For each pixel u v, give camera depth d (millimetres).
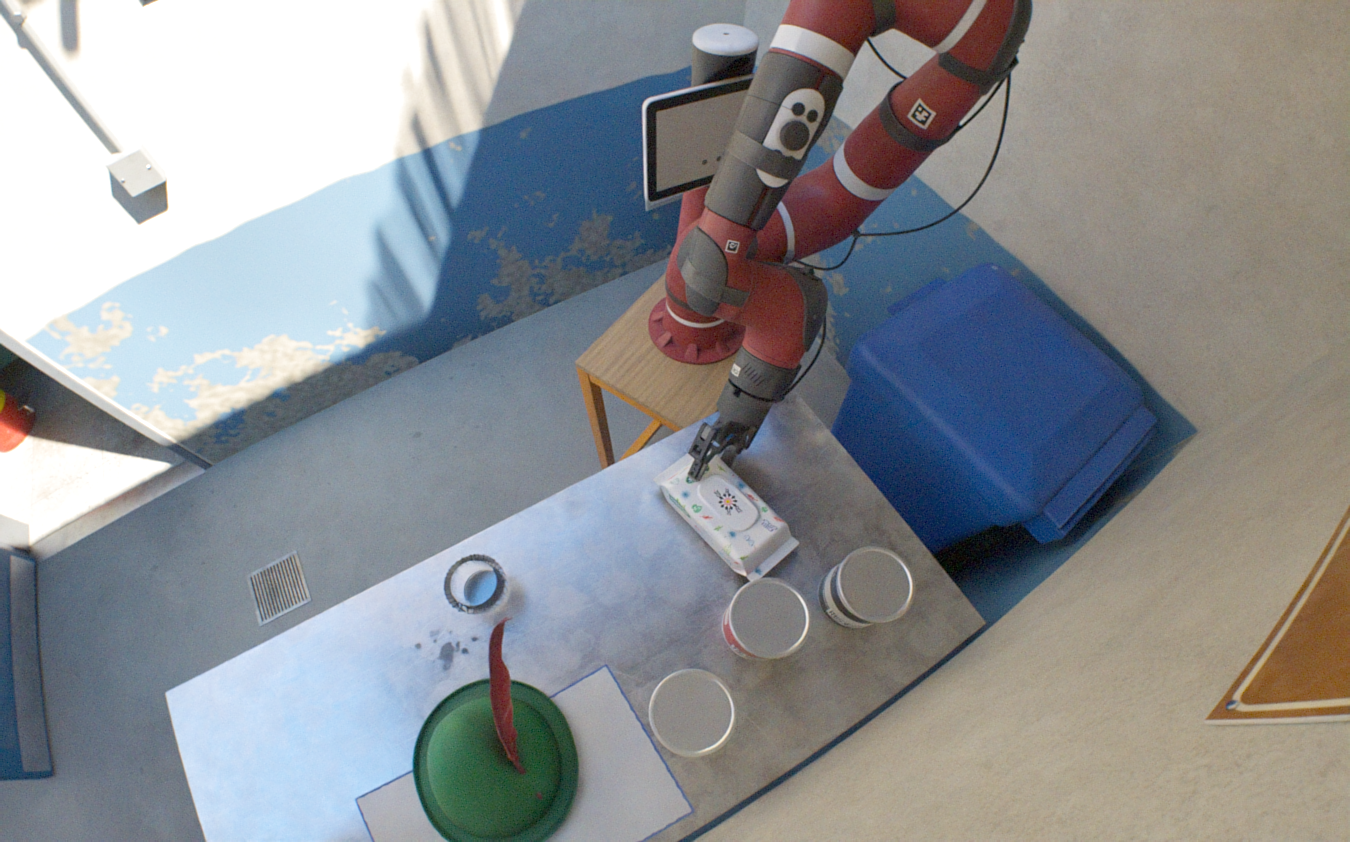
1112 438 936
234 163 1118
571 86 1438
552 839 648
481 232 1702
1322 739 172
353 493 1789
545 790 651
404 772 683
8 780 1132
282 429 1903
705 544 846
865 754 608
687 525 861
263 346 1578
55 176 885
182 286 1272
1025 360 988
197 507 1753
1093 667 427
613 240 2052
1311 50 508
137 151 934
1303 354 715
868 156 680
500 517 1755
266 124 1092
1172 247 851
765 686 746
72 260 1038
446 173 1465
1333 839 128
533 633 780
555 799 669
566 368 2034
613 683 747
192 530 1712
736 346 1106
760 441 932
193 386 1531
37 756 1252
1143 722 299
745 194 563
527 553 838
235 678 732
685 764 697
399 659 758
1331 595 246
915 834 361
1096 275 1019
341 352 1781
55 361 1183
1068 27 804
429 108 1283
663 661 763
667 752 704
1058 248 1068
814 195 786
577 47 1346
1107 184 904
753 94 526
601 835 652
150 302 1247
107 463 1832
